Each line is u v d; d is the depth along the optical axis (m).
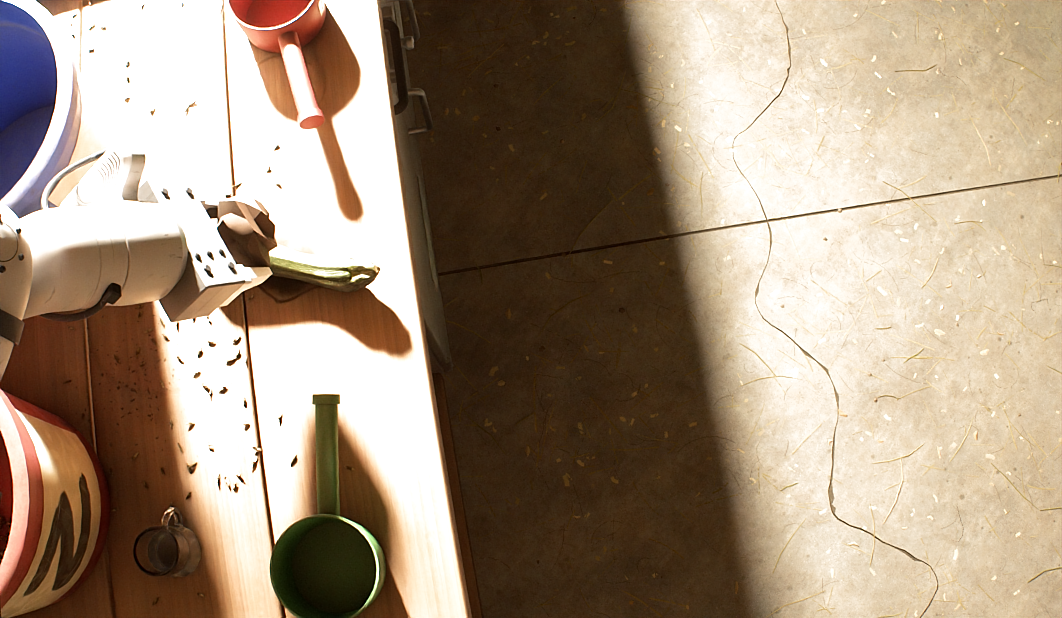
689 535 1.700
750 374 1.768
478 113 1.887
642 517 1.707
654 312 1.795
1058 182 1.864
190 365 0.858
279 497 0.831
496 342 1.781
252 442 0.843
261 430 0.845
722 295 1.803
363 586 0.810
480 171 1.858
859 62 1.921
